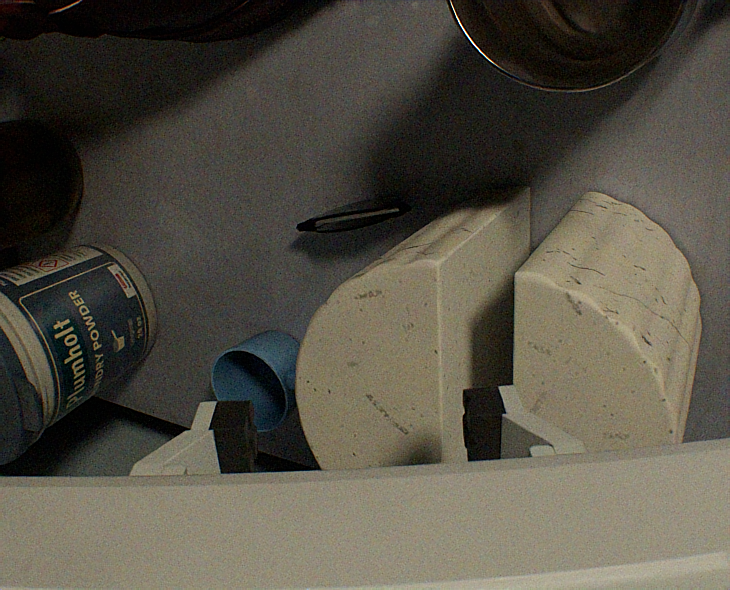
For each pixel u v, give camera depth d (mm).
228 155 431
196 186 449
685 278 315
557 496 149
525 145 352
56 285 436
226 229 449
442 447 281
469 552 137
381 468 164
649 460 157
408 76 367
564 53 301
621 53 232
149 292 492
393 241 402
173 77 430
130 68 442
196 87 425
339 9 371
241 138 423
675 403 240
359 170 397
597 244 281
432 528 144
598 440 250
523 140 352
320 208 415
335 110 391
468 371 298
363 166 395
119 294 468
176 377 513
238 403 208
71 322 430
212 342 486
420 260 260
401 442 288
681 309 290
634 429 243
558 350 246
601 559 132
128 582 133
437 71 359
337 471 163
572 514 144
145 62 436
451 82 358
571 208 318
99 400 658
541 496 150
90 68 457
